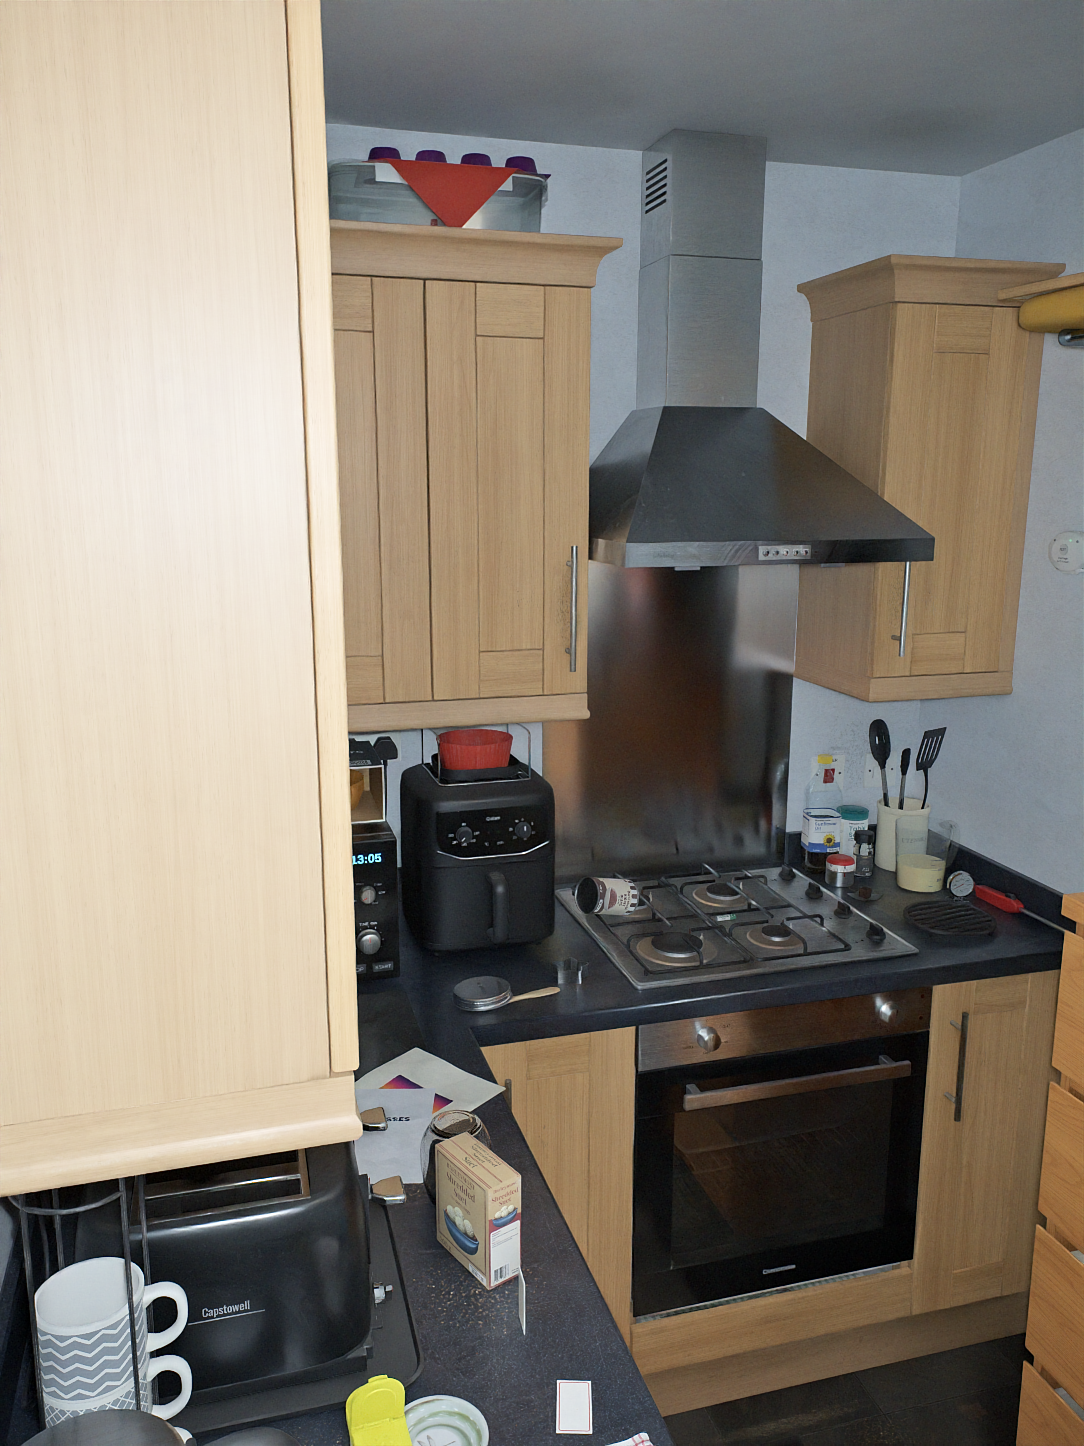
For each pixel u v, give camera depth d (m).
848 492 2.151
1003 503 2.334
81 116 0.624
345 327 1.911
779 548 2.017
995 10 1.626
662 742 2.578
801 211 2.422
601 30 1.690
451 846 2.116
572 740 2.515
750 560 2.007
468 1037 1.873
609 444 2.385
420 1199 1.455
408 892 2.261
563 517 2.082
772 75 1.877
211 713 0.707
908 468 2.258
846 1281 2.284
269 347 0.674
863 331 2.293
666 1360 2.184
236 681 0.707
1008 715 2.453
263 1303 1.107
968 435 2.281
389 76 1.885
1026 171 2.315
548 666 2.132
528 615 2.102
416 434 1.979
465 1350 1.206
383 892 2.023
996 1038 2.257
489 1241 1.280
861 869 2.619
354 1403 0.965
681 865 2.655
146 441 0.665
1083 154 2.170
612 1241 2.095
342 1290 1.135
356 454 1.958
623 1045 2.018
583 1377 1.171
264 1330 1.112
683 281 2.211
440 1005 1.986
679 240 2.195
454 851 2.119
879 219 2.475
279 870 0.739
